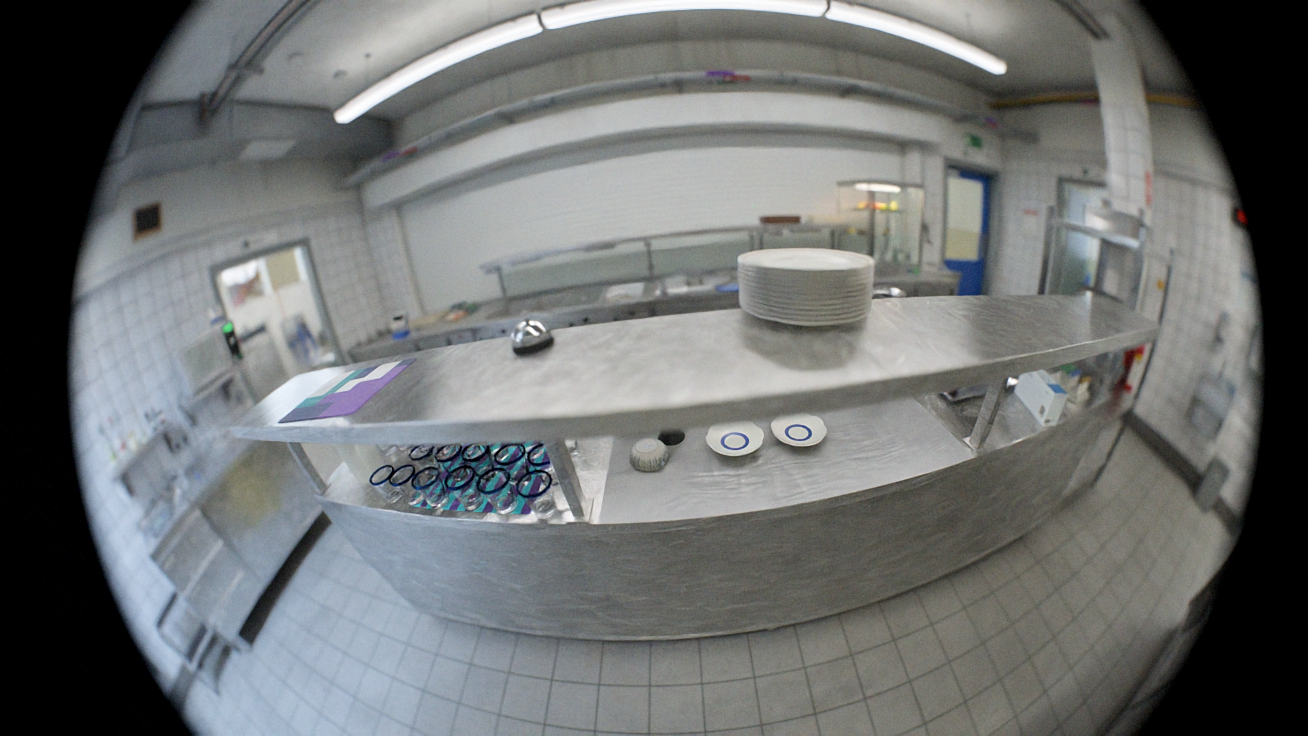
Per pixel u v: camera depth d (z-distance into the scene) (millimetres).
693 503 711
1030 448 665
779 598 878
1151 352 567
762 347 497
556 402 416
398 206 2686
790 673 905
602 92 2146
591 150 2628
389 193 2350
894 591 957
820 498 665
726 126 2399
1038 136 1658
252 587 730
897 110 2095
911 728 544
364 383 562
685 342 548
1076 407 649
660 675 974
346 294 2484
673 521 678
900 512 718
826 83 2040
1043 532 978
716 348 512
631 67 2219
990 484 714
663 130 2410
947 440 728
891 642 893
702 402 385
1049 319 474
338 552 1391
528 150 2321
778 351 479
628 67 2219
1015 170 2188
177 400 632
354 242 2540
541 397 432
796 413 394
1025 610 707
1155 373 835
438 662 937
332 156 1736
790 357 457
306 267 1977
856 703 719
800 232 2588
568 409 397
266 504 1068
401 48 1183
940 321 521
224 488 769
